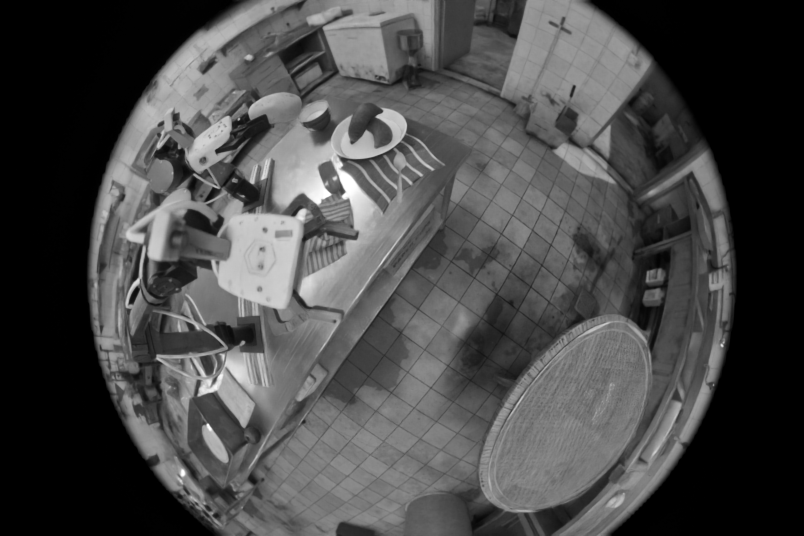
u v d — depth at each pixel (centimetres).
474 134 156.3
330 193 63.2
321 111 65.3
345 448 122.8
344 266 59.0
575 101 110.5
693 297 44.0
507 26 202.9
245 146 178.9
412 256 121.8
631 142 150.8
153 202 85.6
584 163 147.1
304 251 23.2
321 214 21.4
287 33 101.0
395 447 121.6
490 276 137.0
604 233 135.4
